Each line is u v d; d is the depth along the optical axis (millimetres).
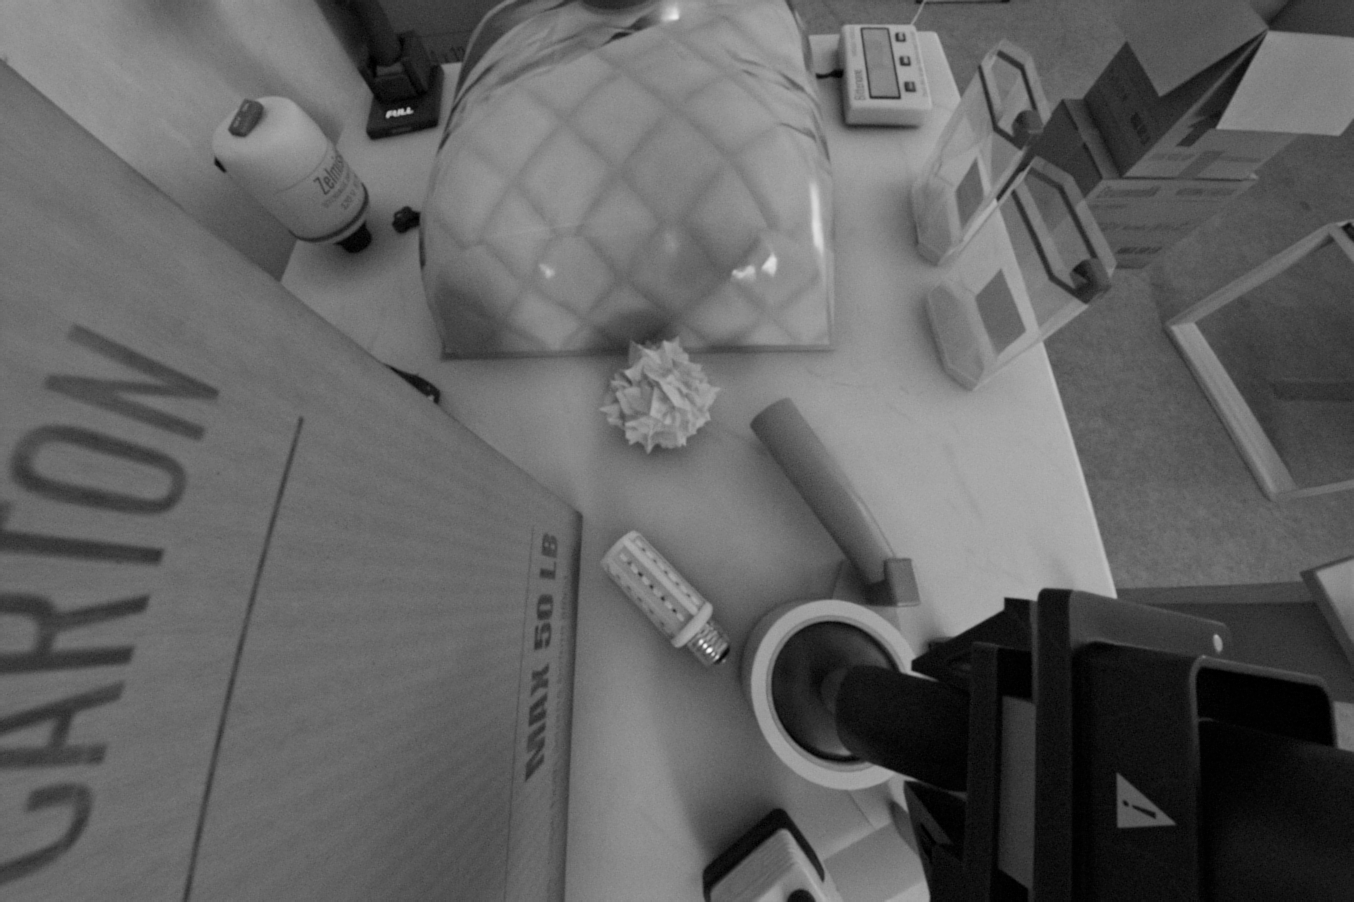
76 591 51
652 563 281
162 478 61
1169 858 70
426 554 129
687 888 248
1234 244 1219
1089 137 986
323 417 92
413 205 443
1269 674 82
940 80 454
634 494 327
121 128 353
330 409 94
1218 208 1001
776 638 240
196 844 63
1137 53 817
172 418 63
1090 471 1035
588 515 324
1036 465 314
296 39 526
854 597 291
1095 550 292
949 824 120
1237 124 748
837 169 420
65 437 50
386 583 111
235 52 450
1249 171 894
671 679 285
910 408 335
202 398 67
